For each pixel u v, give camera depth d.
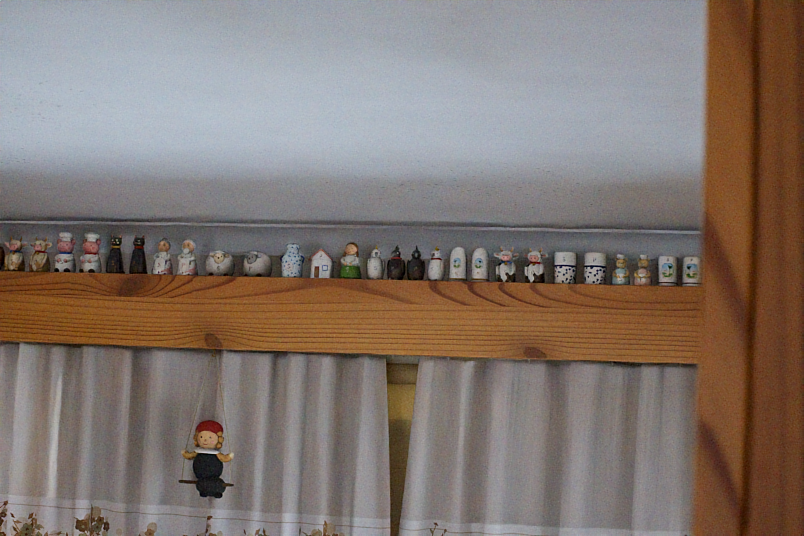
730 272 0.641
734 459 0.634
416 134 2.366
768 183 0.636
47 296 3.391
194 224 3.446
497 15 1.692
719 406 0.637
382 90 2.081
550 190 2.818
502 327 3.195
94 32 1.826
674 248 3.282
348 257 3.282
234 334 3.302
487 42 1.808
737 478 0.633
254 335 3.293
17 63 1.993
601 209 3.010
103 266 3.538
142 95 2.165
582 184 2.740
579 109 2.141
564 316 3.172
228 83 2.074
